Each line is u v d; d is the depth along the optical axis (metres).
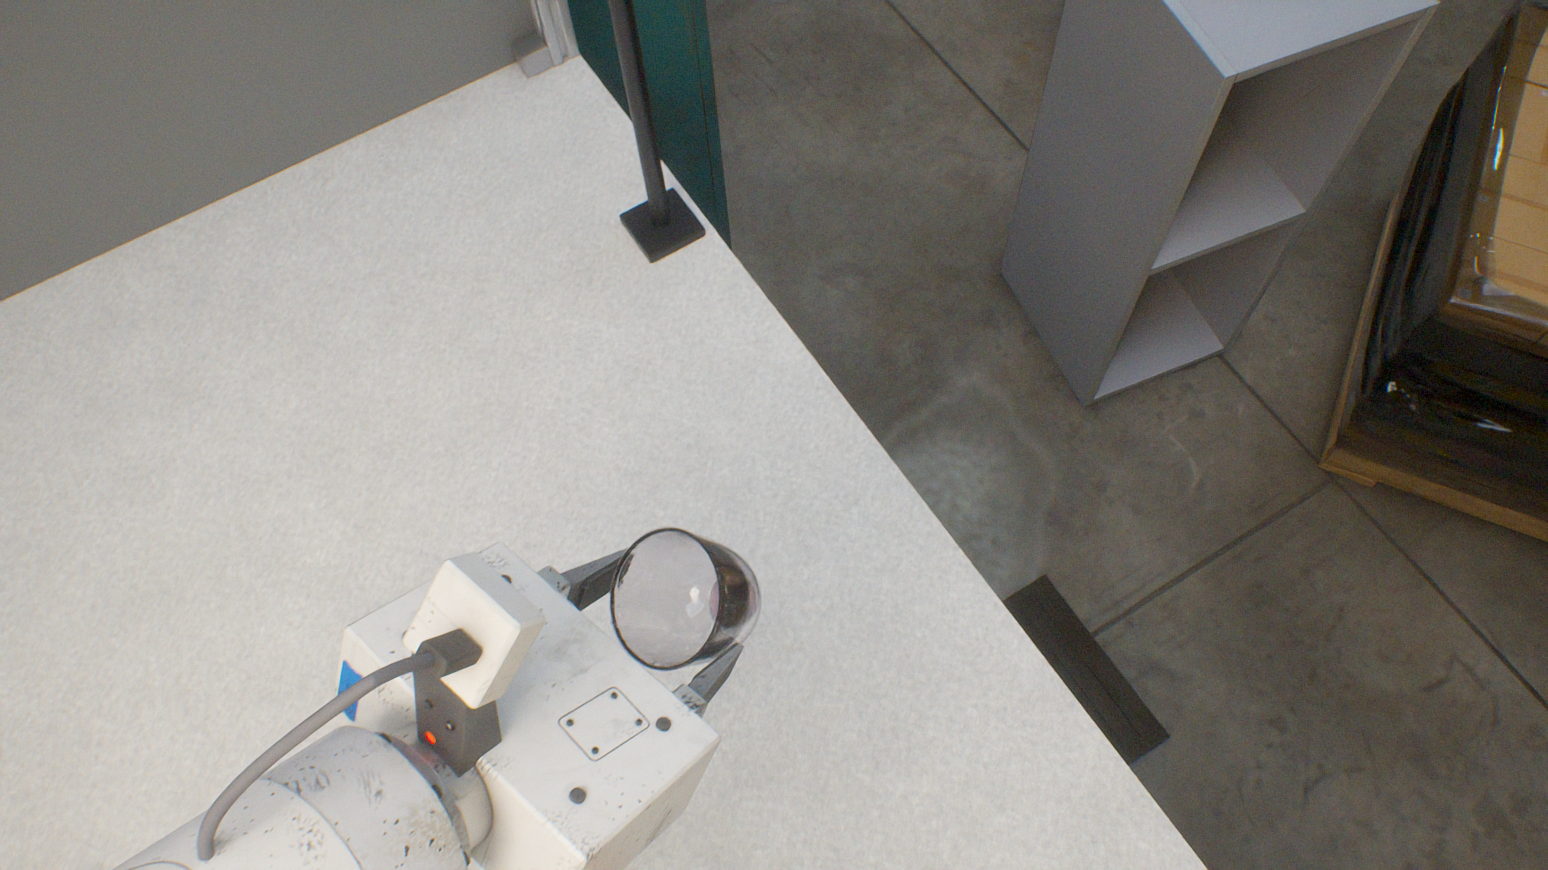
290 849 0.364
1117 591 1.813
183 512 0.973
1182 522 1.863
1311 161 1.609
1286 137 1.641
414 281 1.075
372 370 1.032
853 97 2.294
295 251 1.094
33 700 0.902
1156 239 1.549
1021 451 1.929
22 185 1.000
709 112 1.653
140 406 1.021
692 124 1.654
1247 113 1.704
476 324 1.051
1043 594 1.811
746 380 1.017
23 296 1.078
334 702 0.330
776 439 0.990
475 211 1.110
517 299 1.063
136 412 1.018
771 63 2.341
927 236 2.134
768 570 0.936
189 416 1.015
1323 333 2.018
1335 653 1.759
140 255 1.097
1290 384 1.974
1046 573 1.830
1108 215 1.646
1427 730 1.704
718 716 0.883
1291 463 1.906
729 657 0.522
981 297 2.070
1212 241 1.638
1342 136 1.534
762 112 2.282
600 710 0.457
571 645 0.476
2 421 1.017
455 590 0.371
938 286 2.083
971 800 0.850
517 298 1.063
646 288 1.065
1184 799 1.668
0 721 0.895
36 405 1.024
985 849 0.834
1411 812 1.652
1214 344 1.992
